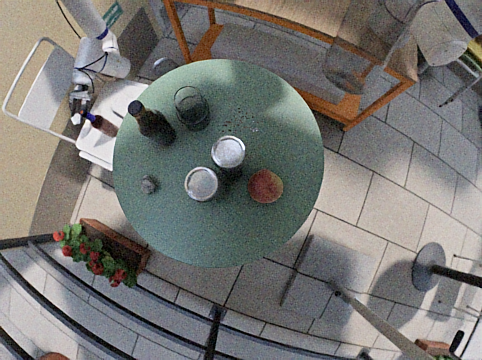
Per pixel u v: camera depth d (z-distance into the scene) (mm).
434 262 1185
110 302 818
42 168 896
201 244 525
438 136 1333
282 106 561
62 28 651
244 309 1213
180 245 524
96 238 1122
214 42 1116
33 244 841
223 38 1120
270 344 1043
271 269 1239
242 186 539
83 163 1218
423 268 1206
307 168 544
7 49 461
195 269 1237
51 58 578
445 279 1218
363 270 1183
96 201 1273
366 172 1299
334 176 1295
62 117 913
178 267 1237
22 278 590
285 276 1234
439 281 1204
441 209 1275
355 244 1253
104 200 1274
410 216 1270
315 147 550
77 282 821
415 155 1314
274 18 677
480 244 1242
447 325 1173
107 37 723
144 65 1370
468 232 1255
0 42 418
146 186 513
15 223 789
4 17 380
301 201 536
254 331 1197
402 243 1252
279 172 543
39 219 961
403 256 1242
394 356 1159
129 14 984
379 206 1277
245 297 1221
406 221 1267
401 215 1271
